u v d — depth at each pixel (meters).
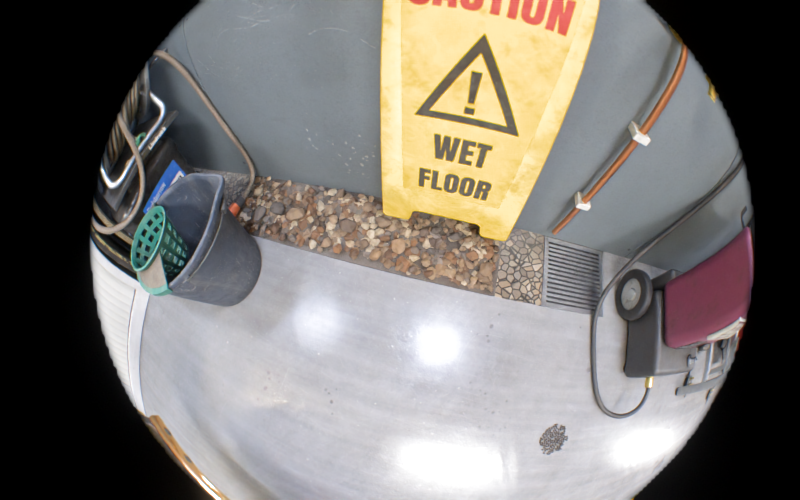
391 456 0.426
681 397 0.424
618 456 0.381
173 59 0.238
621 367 0.506
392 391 0.493
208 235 0.357
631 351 0.481
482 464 0.419
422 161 0.420
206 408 0.414
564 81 0.232
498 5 0.175
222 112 0.467
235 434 0.399
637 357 0.450
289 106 0.443
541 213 0.586
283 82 0.385
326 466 0.401
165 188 0.442
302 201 0.676
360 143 0.518
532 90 0.258
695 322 0.293
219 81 0.372
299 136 0.527
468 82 0.274
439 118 0.334
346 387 0.490
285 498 0.332
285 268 0.601
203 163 0.715
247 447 0.389
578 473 0.380
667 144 0.286
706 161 0.250
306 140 0.537
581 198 0.472
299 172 0.666
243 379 0.471
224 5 0.182
